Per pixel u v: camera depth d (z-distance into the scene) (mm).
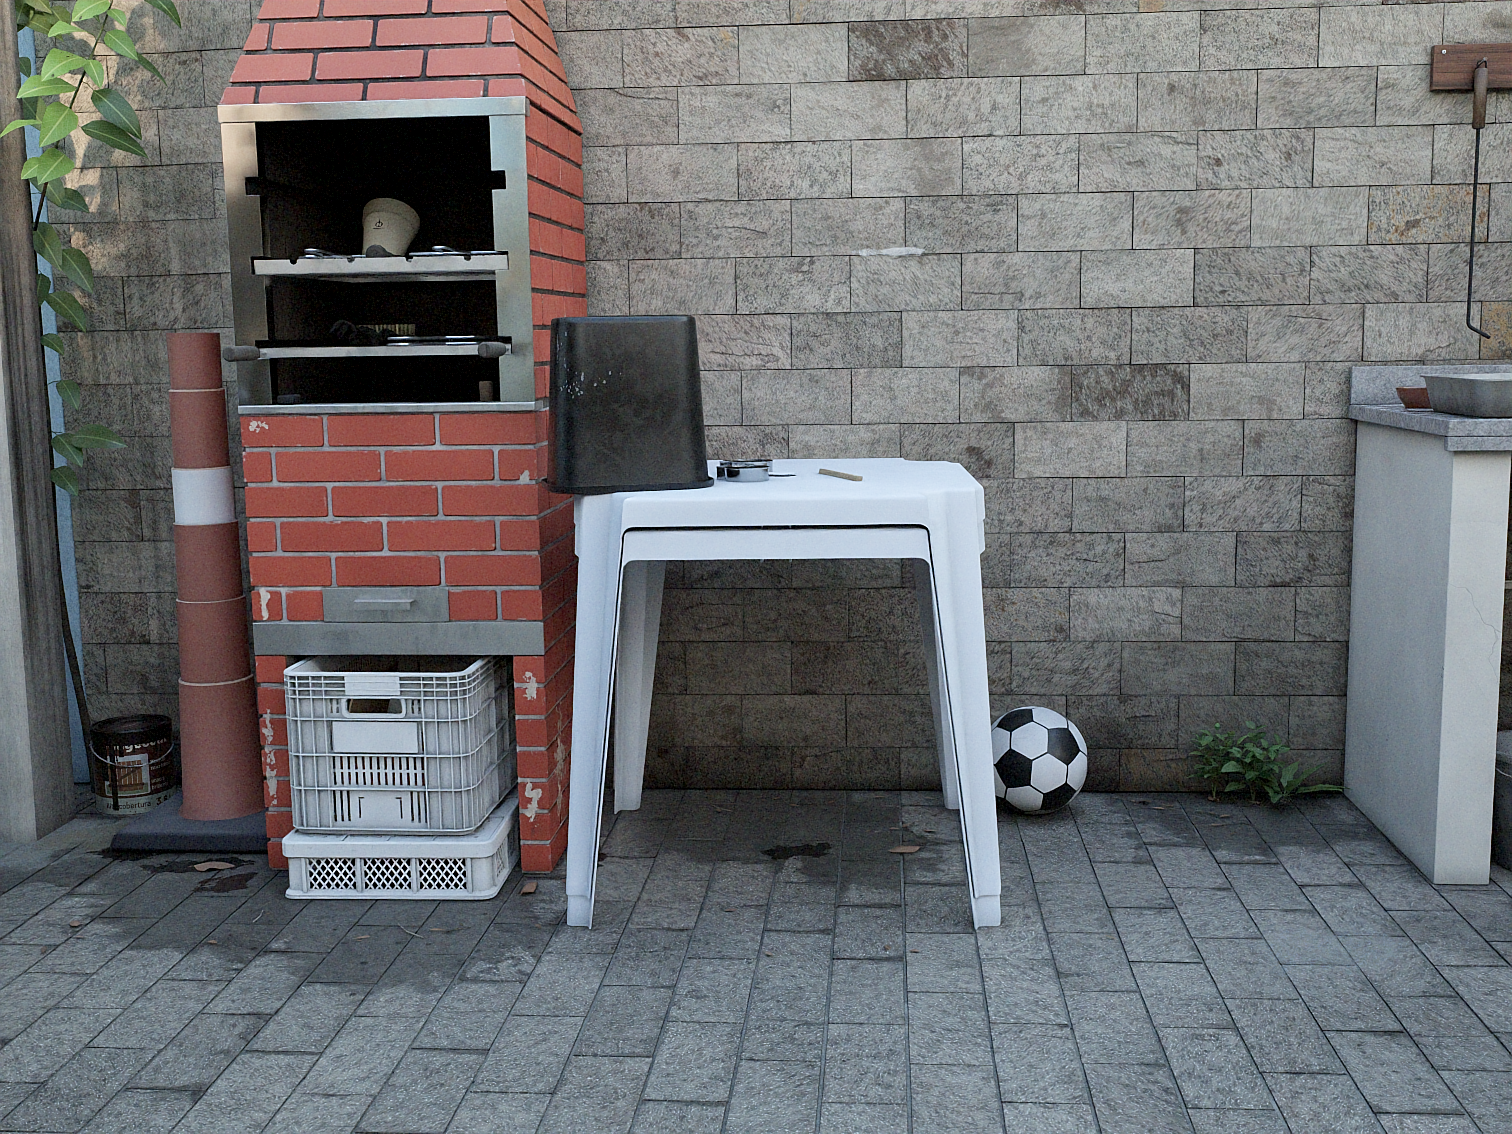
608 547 2679
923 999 2418
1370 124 3241
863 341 3387
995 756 3260
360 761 2900
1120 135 3281
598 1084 2160
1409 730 3001
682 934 2695
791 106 3327
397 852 2869
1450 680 2817
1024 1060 2210
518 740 2974
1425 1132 1996
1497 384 2737
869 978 2500
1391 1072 2157
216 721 3223
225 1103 2123
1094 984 2463
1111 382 3358
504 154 2816
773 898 2861
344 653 2975
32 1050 2293
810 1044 2271
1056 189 3308
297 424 2919
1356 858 3024
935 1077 2165
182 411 3153
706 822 3312
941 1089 2130
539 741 2971
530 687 2956
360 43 2870
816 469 3067
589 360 2656
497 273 2848
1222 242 3296
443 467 2909
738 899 2858
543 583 2969
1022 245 3331
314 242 3142
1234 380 3334
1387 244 3276
